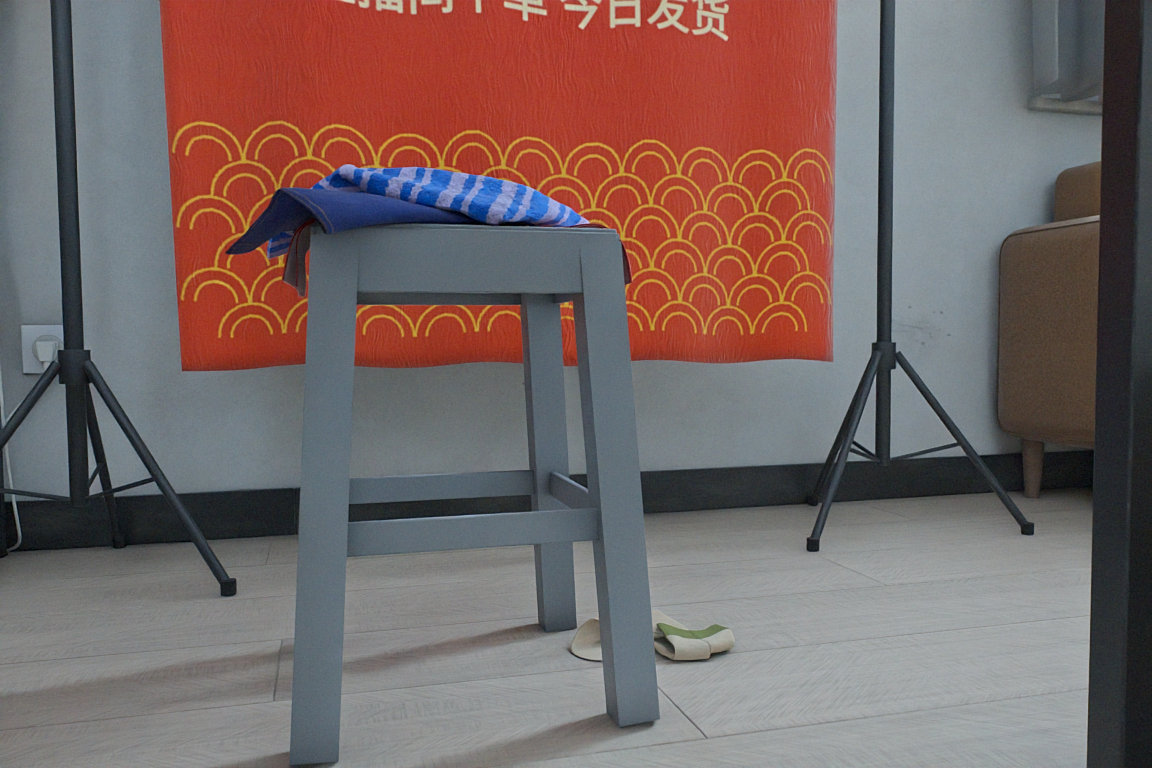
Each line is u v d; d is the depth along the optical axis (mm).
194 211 1358
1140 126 671
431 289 796
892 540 1608
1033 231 1941
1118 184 688
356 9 1399
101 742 816
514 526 827
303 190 740
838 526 1732
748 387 1929
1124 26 680
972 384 2075
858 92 1961
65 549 1589
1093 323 1776
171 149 1333
